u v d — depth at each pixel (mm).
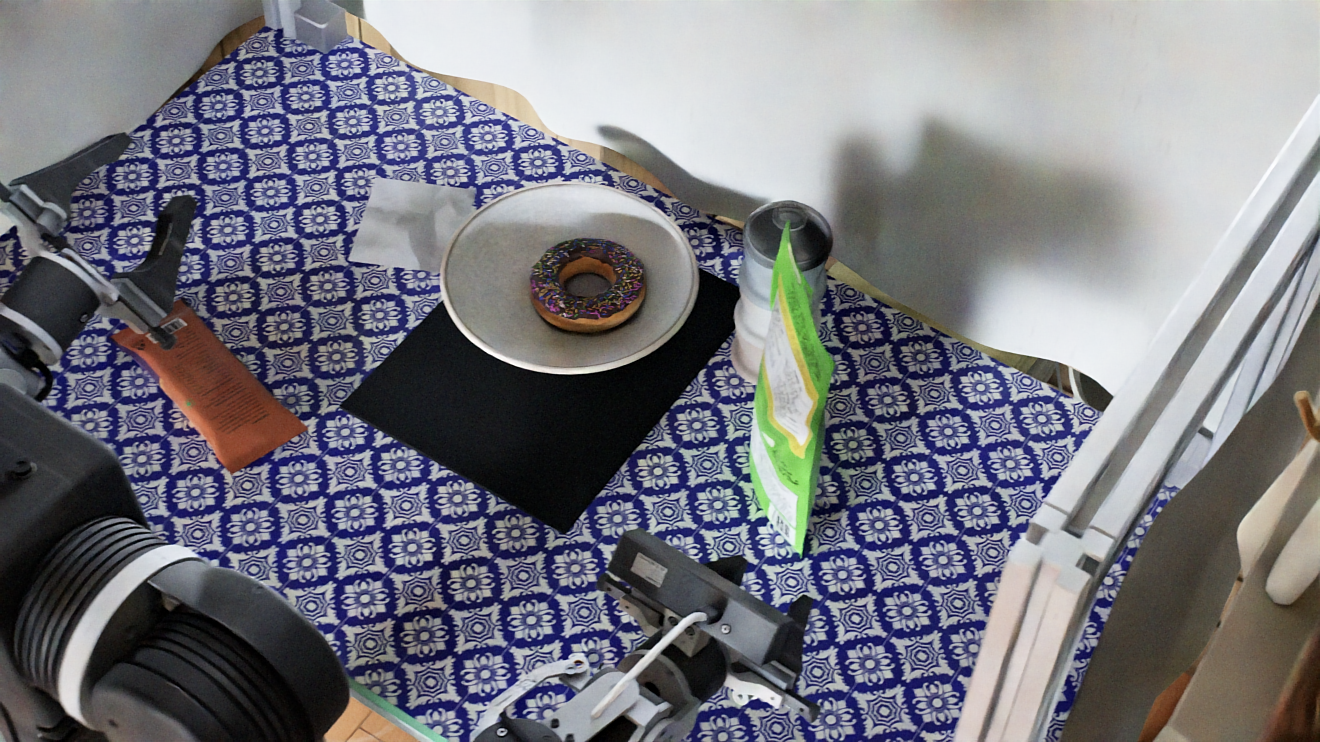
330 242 1831
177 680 962
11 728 1184
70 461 1024
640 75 1830
